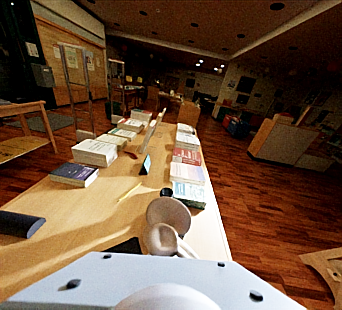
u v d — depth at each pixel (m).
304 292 1.070
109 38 6.337
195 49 5.685
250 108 6.773
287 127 2.742
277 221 1.667
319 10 1.935
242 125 4.255
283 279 1.121
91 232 0.459
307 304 1.007
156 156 0.990
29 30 2.814
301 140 2.860
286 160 3.131
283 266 1.212
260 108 6.753
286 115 2.701
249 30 3.266
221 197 1.853
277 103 6.575
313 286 1.119
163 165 0.903
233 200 1.847
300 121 2.745
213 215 0.620
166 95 5.681
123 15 4.002
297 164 3.192
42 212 0.486
